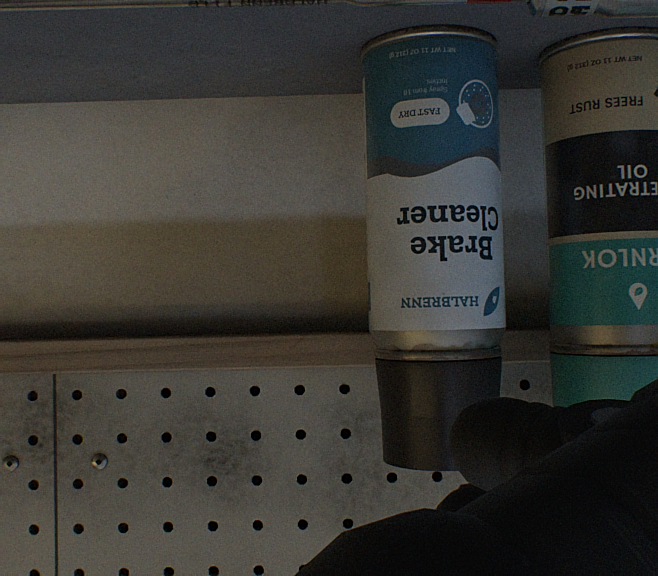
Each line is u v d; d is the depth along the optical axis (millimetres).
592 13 246
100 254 465
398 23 338
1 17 320
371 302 360
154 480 434
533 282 459
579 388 356
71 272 465
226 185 465
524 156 462
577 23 343
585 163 354
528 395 432
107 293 464
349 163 464
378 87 353
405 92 343
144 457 435
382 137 350
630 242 345
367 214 364
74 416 436
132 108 468
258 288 462
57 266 465
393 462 351
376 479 432
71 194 467
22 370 432
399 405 347
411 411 343
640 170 346
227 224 464
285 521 432
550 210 374
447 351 338
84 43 354
